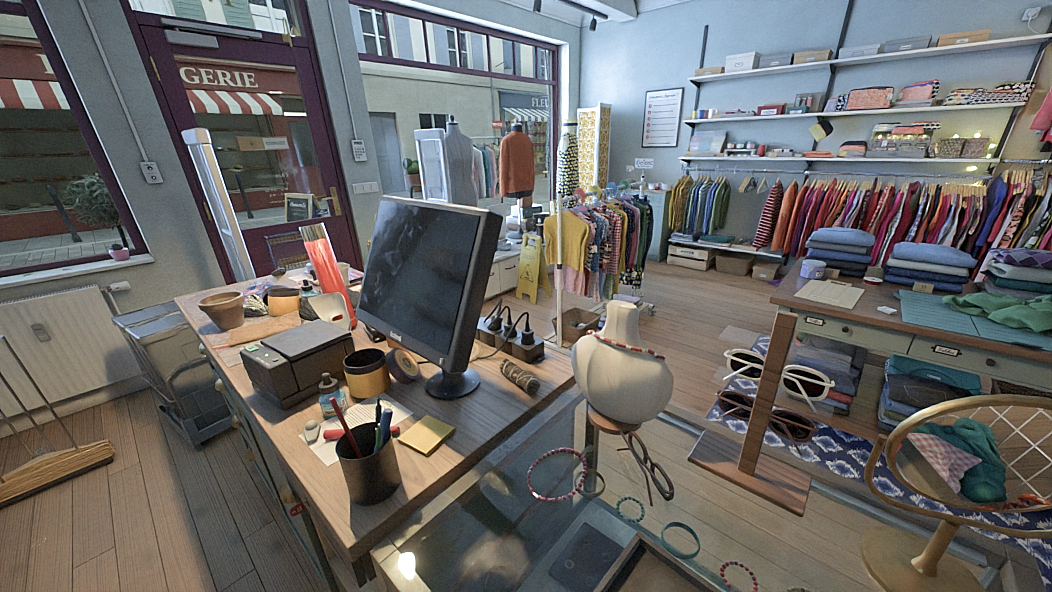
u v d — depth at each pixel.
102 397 2.339
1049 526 1.463
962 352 1.383
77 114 2.117
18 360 1.624
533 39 4.472
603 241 2.415
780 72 3.611
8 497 1.678
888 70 3.184
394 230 0.765
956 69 2.949
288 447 0.708
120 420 2.188
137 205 2.263
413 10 3.353
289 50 2.662
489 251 0.624
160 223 2.356
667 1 4.053
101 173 2.234
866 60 3.119
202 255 2.546
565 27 4.591
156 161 2.278
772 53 3.643
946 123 3.068
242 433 1.571
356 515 0.574
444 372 0.848
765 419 0.561
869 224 3.197
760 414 0.564
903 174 3.117
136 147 2.204
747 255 4.285
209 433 1.978
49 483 1.755
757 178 3.877
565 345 2.629
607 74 4.756
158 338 1.758
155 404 2.318
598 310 3.150
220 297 1.191
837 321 1.606
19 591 1.346
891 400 1.661
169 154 2.313
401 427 0.750
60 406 2.216
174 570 1.400
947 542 0.441
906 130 3.130
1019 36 2.717
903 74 3.137
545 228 2.432
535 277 3.504
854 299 1.638
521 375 0.848
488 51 4.066
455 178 3.427
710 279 4.080
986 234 2.776
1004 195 2.670
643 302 3.308
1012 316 1.366
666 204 4.426
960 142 3.019
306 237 1.053
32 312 1.997
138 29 2.126
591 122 4.970
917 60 3.063
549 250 2.482
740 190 3.753
